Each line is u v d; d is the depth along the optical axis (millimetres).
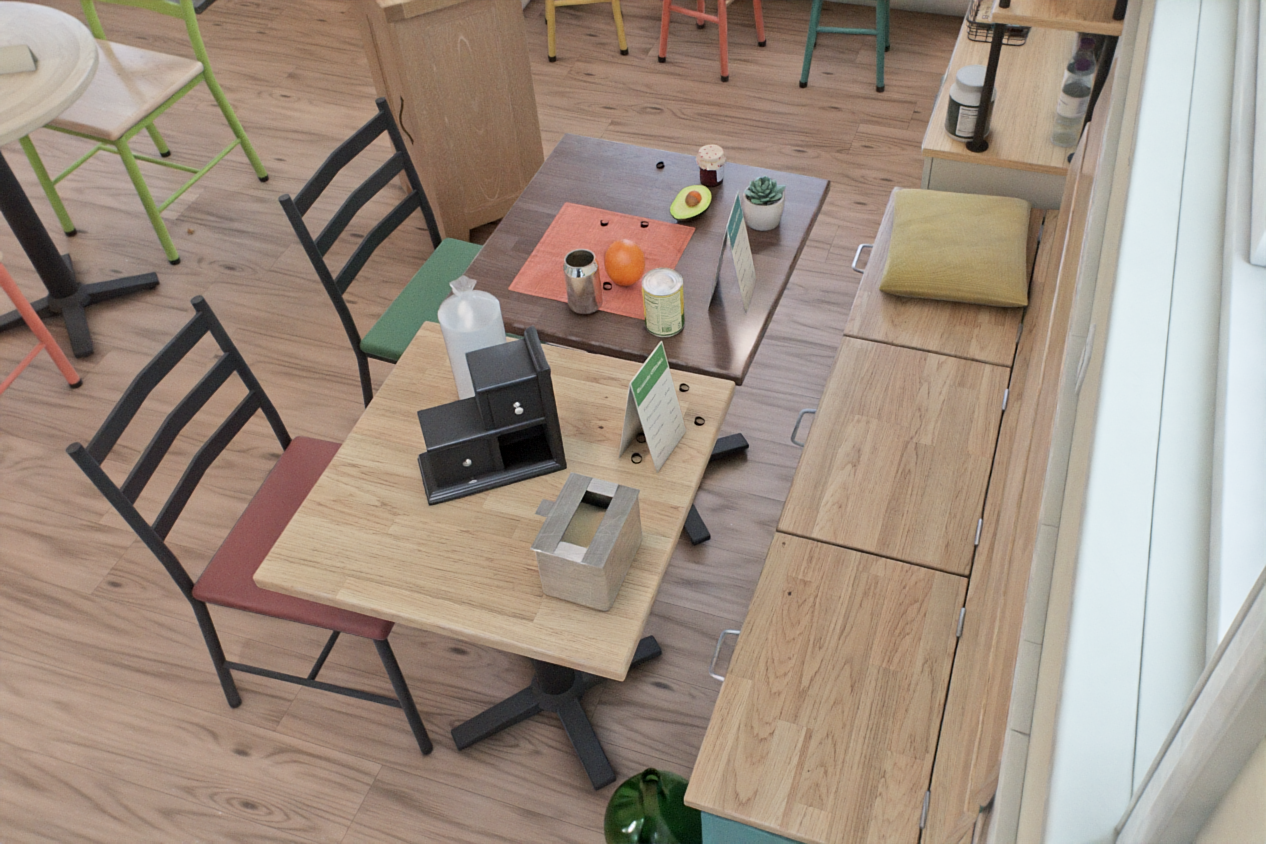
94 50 2899
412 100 3110
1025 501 1823
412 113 3173
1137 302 964
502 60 3166
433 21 2992
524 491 1900
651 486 1895
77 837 2332
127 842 2319
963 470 2270
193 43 3379
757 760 1885
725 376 2069
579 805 2320
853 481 2263
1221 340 917
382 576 1799
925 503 2220
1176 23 1247
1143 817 577
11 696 2551
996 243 2587
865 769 1868
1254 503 787
